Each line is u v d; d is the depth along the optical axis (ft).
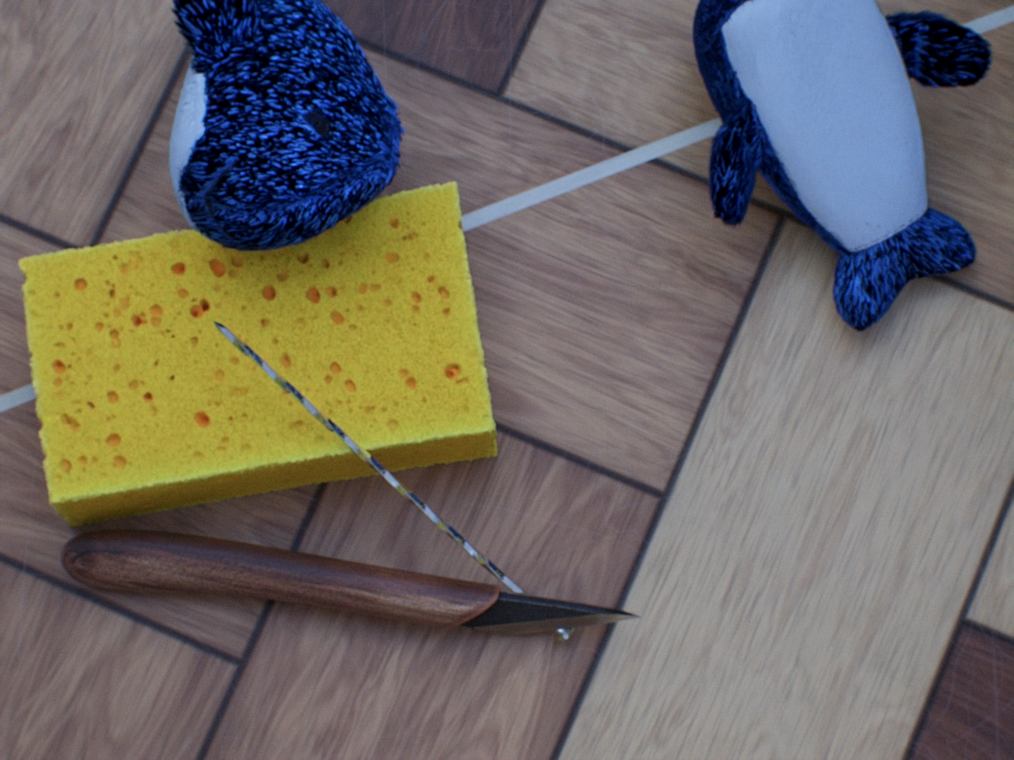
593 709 2.781
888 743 2.771
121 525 2.829
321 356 2.735
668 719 2.779
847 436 2.846
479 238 2.899
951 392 2.857
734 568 2.815
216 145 2.600
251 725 2.780
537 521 2.827
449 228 2.766
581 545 2.821
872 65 2.747
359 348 2.737
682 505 2.830
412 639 2.799
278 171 2.599
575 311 2.880
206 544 2.760
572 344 2.871
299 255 2.764
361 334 2.740
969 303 2.879
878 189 2.773
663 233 2.899
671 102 2.933
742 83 2.731
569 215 2.904
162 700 2.786
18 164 2.922
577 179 2.914
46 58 2.950
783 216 2.903
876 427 2.848
